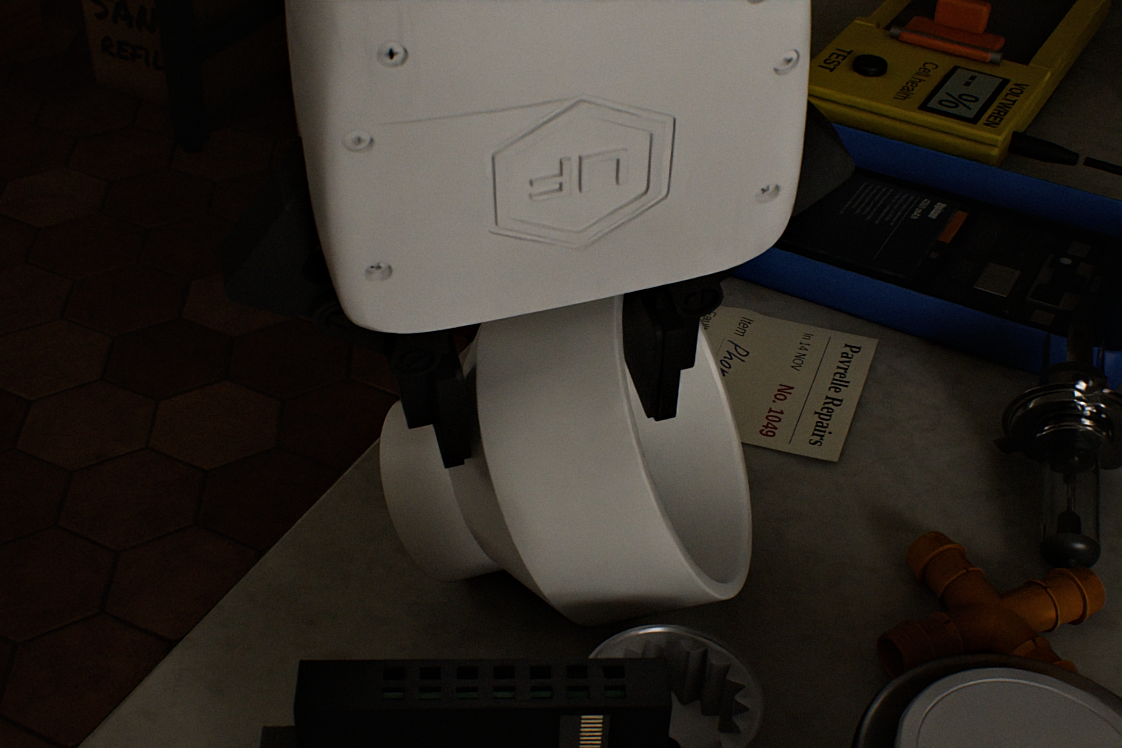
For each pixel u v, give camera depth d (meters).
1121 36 0.761
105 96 2.516
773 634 0.426
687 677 0.366
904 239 0.576
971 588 0.423
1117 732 0.345
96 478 1.758
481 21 0.252
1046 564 0.453
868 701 0.408
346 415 1.869
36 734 1.464
